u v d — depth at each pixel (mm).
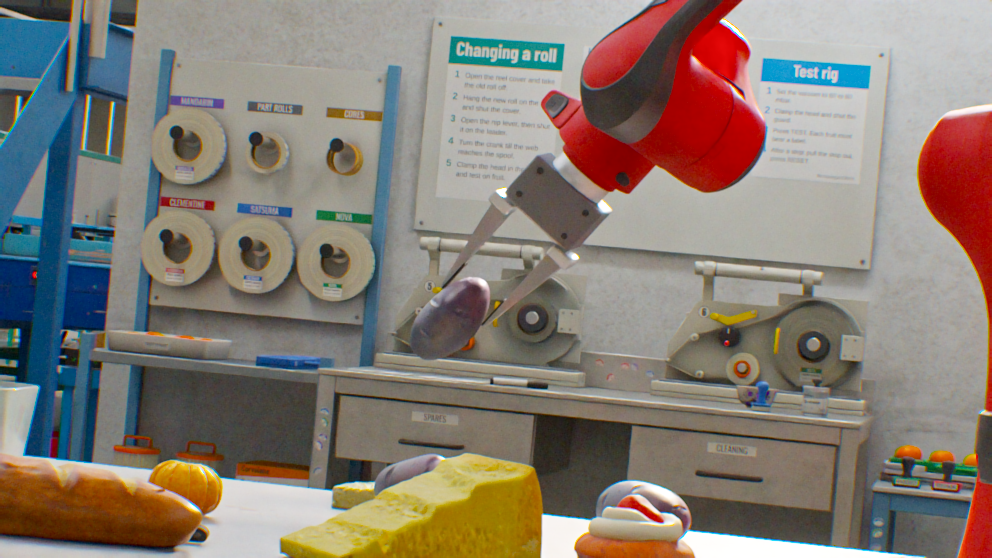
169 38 6177
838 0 5816
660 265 5887
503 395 5329
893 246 5768
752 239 5825
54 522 1568
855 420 5282
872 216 5766
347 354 6048
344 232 5970
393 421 5401
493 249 5831
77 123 6888
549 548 1829
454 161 5989
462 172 5983
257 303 6059
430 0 6033
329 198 6028
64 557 1484
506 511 1647
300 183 6045
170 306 6109
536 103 5949
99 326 9517
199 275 6047
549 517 2100
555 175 2120
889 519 5650
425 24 6033
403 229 6028
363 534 1592
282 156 6011
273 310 6049
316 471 5412
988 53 5736
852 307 5685
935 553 5723
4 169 6354
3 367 12628
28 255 10548
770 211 5818
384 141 5994
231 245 6031
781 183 5815
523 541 1658
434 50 6010
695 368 5752
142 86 6188
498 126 5968
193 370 5694
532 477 1662
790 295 5717
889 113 5781
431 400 5363
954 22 5755
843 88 5790
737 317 5698
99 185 11929
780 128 5819
